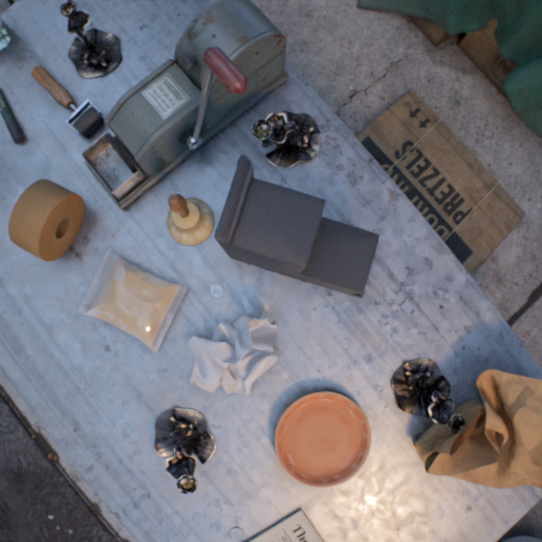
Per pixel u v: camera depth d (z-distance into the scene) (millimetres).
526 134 1591
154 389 741
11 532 1463
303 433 731
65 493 1478
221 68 522
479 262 1520
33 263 751
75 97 772
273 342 713
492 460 647
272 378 746
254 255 587
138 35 781
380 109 1586
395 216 767
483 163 1580
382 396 747
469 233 1526
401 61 1600
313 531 721
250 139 771
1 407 1493
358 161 772
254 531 728
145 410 739
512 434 695
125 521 725
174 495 730
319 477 723
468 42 1545
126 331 728
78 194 760
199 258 757
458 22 1398
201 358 709
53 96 749
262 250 547
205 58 527
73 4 699
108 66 773
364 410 745
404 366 747
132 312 718
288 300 755
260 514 731
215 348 698
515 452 666
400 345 753
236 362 687
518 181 1578
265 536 719
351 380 748
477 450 675
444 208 1530
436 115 1552
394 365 751
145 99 651
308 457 730
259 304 753
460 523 734
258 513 731
